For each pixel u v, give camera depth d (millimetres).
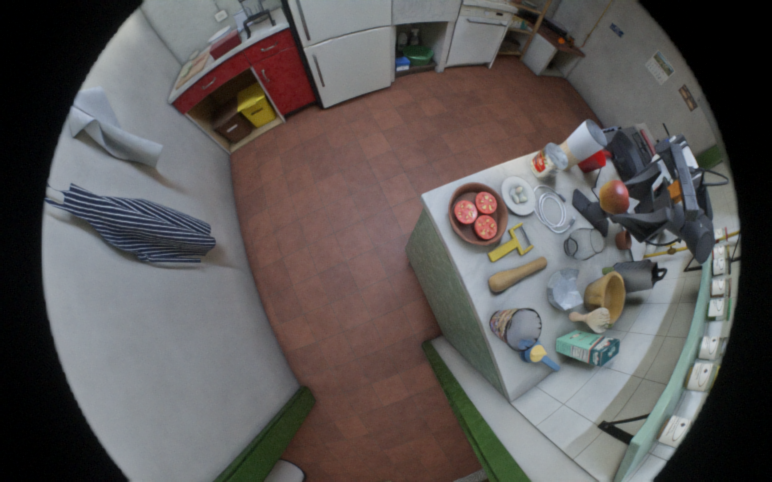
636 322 313
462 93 1582
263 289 1326
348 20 792
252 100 1199
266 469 464
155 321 438
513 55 1752
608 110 1401
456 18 963
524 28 1219
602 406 206
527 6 887
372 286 1337
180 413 335
